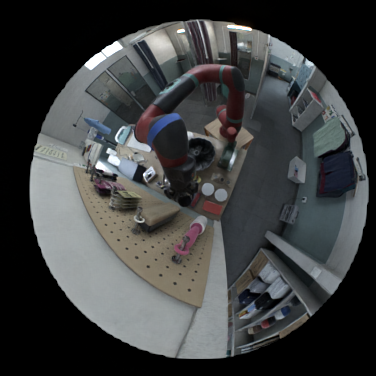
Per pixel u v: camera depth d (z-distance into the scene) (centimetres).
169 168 25.5
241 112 40.3
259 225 140.6
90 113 56.0
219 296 10.5
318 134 58.4
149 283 8.8
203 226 30.0
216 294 10.9
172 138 18.9
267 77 151.0
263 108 151.7
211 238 34.2
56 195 6.6
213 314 6.5
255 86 129.0
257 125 152.8
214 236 39.3
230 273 140.1
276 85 144.1
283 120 141.0
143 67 68.7
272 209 138.4
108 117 90.6
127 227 18.2
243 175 152.4
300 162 118.1
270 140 146.4
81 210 12.6
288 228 116.3
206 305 8.2
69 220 7.5
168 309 6.4
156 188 80.5
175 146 20.5
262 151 148.6
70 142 46.6
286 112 139.0
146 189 70.7
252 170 150.1
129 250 12.6
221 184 71.2
